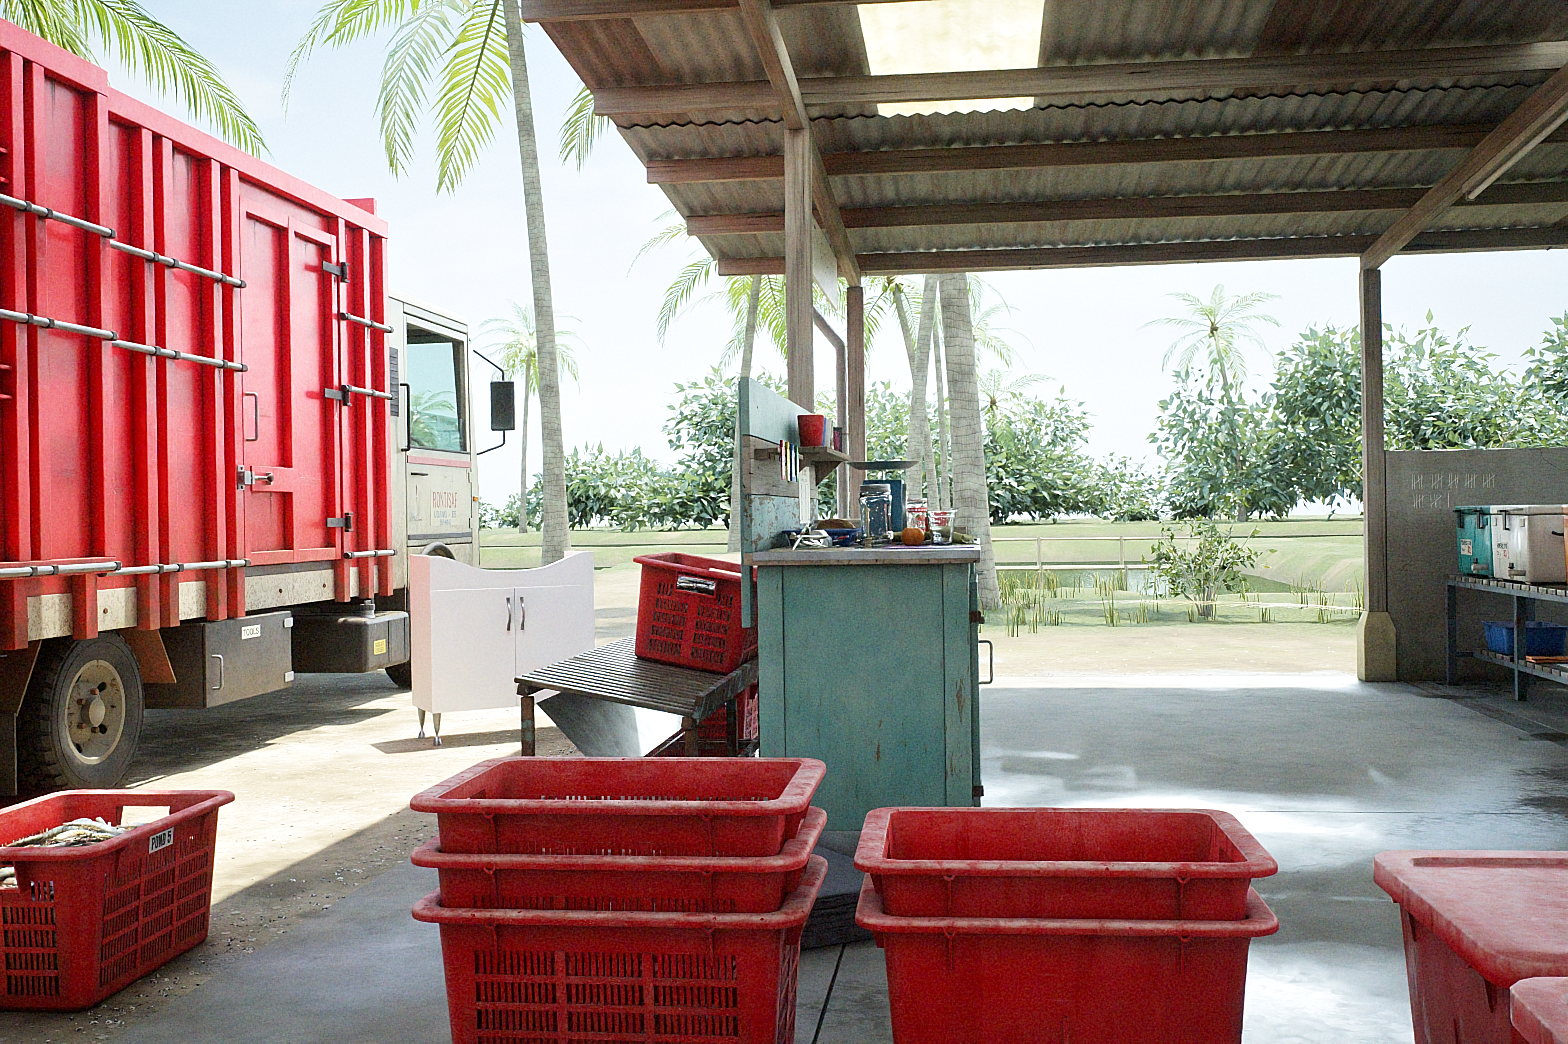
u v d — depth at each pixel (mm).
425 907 2308
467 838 2307
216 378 5640
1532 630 7046
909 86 5471
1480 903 2169
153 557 5191
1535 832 4163
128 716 5187
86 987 2815
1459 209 7430
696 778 2640
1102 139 6314
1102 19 5031
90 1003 2825
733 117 6007
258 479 5921
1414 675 7765
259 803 4884
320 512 6621
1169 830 2545
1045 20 5057
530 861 2266
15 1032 2714
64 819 3337
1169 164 6648
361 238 7018
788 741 3871
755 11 4435
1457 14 5029
